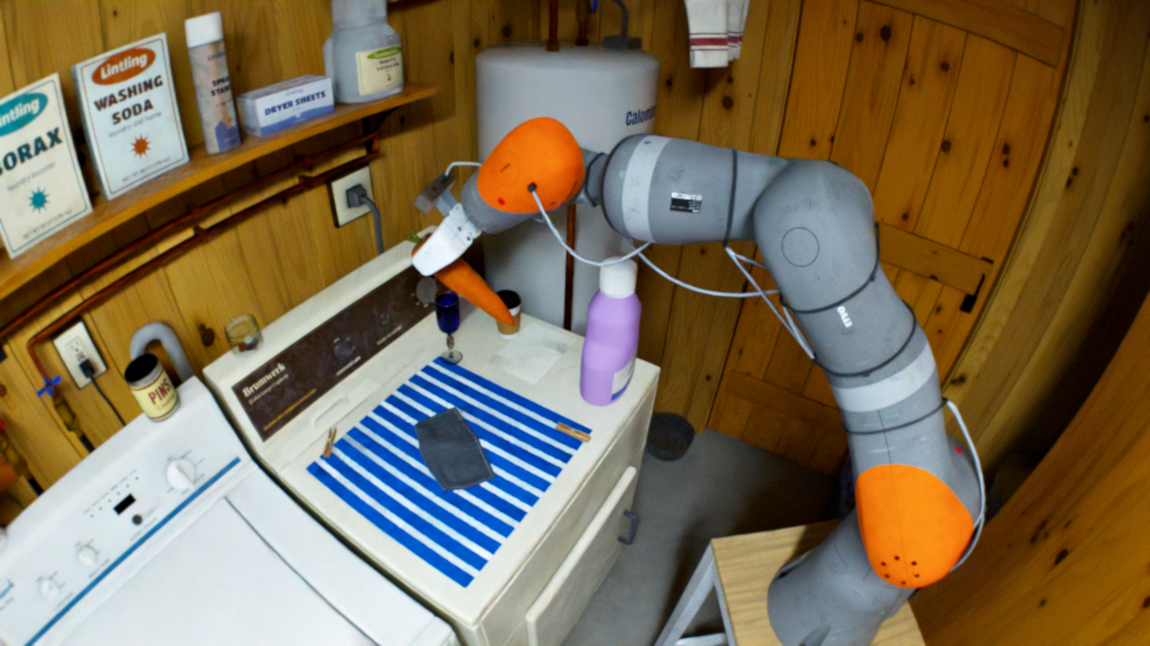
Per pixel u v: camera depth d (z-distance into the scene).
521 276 1.429
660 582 1.601
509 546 0.783
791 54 1.267
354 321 1.064
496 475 0.897
